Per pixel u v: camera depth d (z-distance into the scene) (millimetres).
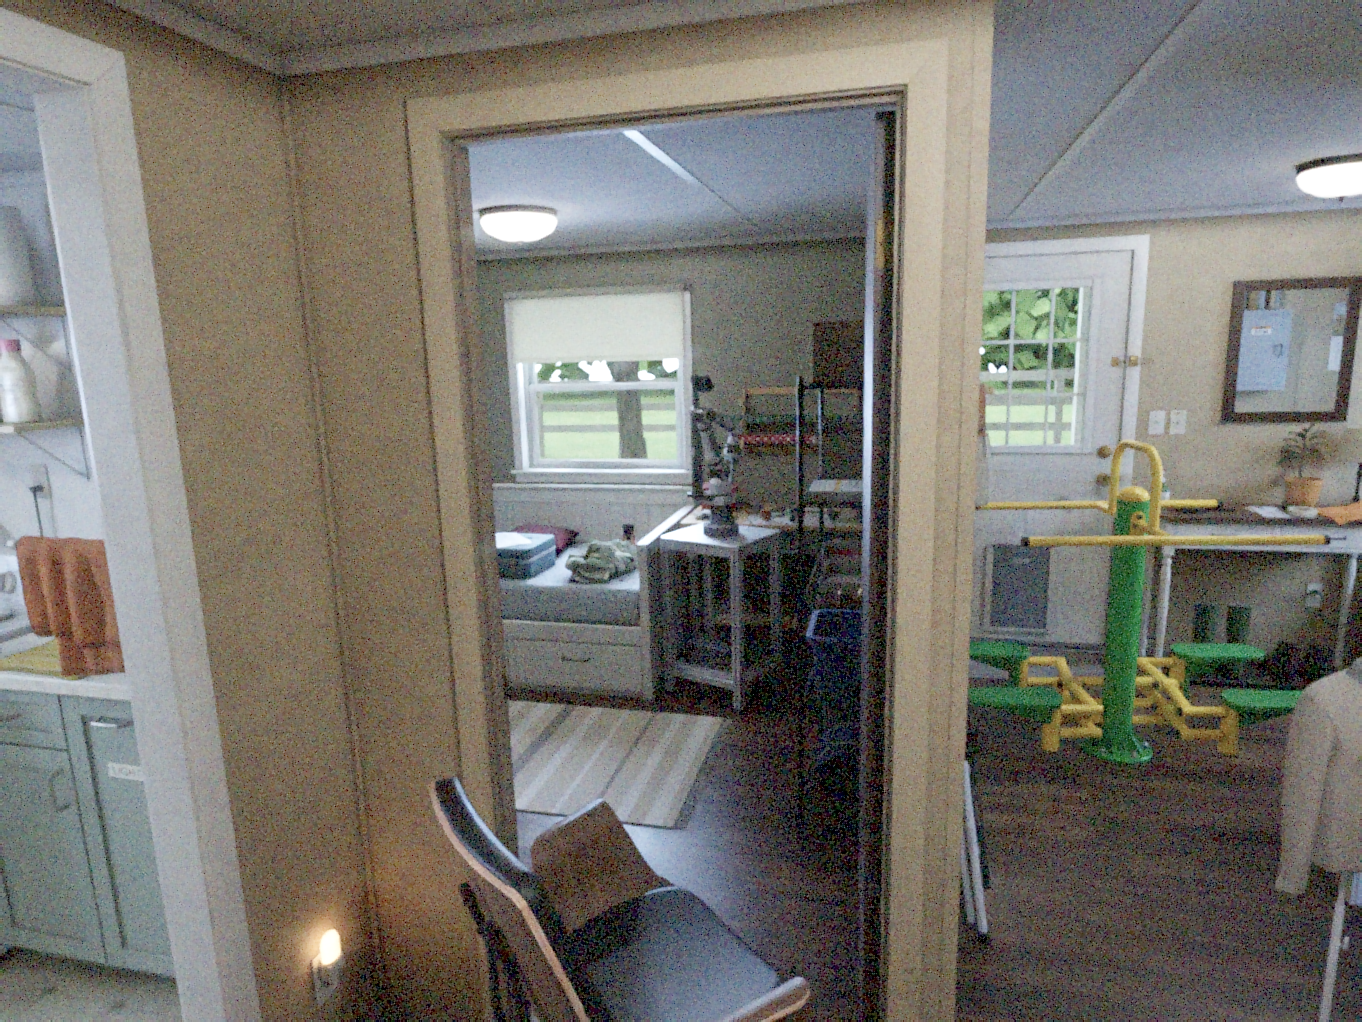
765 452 4662
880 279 1516
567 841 1760
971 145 1340
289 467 1660
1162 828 2833
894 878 1605
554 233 4176
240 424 1533
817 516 4325
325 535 1769
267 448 1600
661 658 4178
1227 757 3291
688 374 4686
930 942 1626
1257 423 4052
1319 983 2138
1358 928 2330
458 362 1634
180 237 1396
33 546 1569
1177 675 3493
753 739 3565
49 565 1560
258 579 1584
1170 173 3074
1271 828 2812
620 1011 1497
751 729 3658
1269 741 3409
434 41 1517
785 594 4805
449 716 1802
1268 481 4088
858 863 2521
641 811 3024
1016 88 1971
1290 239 3875
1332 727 1640
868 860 1738
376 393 1696
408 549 1747
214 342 1471
